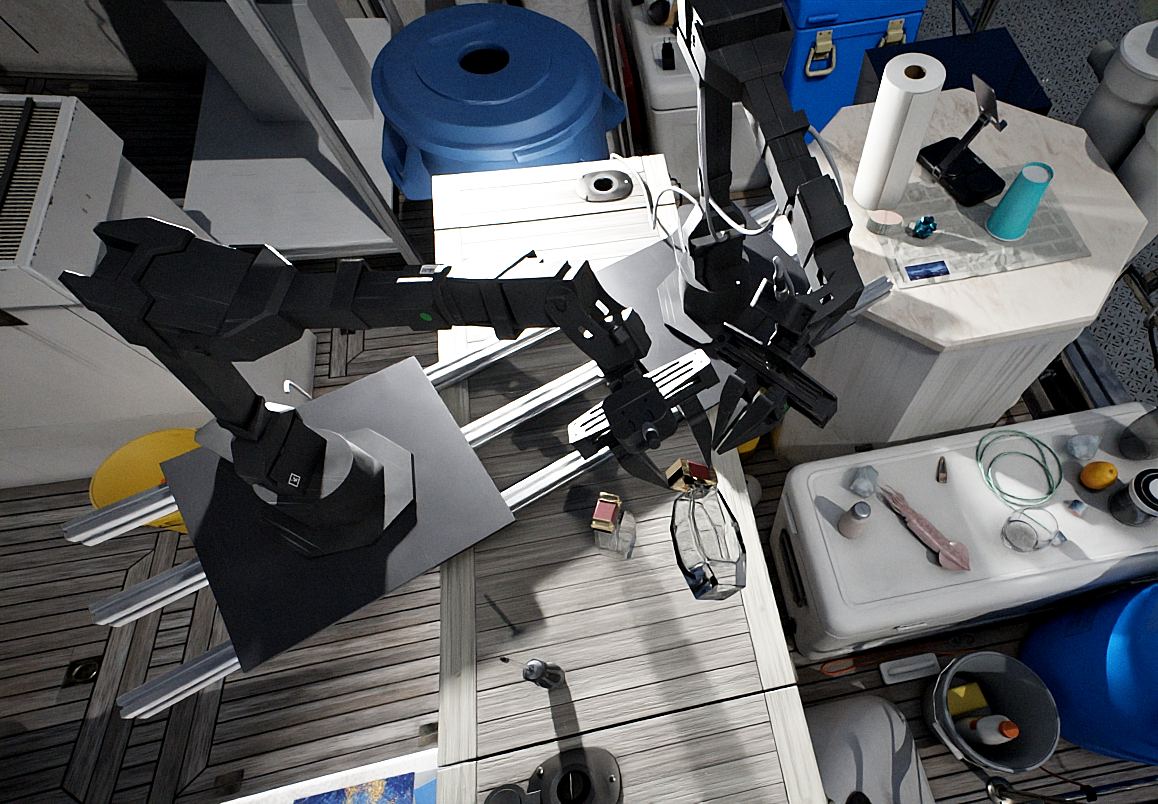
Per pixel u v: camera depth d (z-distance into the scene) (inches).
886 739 48.05
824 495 48.97
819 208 20.57
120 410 60.57
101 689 59.99
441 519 31.94
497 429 35.10
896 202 47.00
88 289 16.60
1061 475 49.95
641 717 29.07
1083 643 49.54
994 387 49.96
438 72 55.31
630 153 82.49
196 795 56.09
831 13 76.55
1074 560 46.85
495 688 29.57
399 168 61.67
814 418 21.66
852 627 44.62
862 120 52.17
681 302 38.59
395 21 92.60
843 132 51.49
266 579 30.37
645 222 44.27
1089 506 48.93
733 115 81.91
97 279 16.79
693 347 37.44
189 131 94.46
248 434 24.25
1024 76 65.00
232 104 83.40
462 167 55.52
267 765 57.08
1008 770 48.80
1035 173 42.93
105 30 93.98
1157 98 48.47
